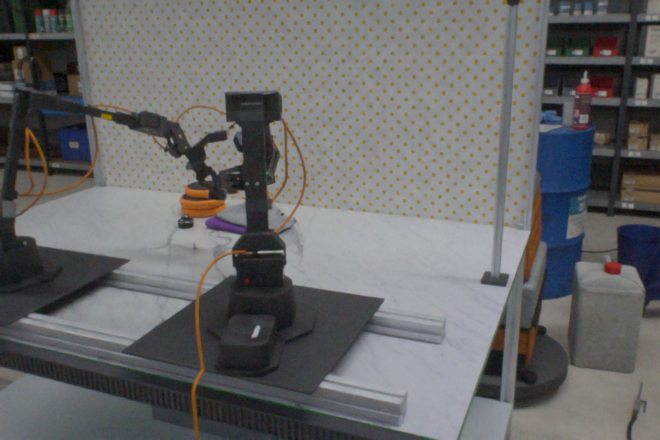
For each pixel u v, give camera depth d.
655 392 2.488
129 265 1.682
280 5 2.008
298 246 1.798
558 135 3.050
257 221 1.179
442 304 1.418
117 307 1.435
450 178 1.956
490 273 1.552
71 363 1.208
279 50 2.054
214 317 1.253
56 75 6.489
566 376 2.610
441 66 1.869
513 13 1.341
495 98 1.835
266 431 1.057
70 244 1.851
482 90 1.843
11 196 1.433
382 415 1.008
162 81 2.263
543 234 3.205
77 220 2.075
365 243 1.811
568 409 2.392
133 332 1.318
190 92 2.231
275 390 1.078
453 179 1.953
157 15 2.193
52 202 2.290
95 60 2.351
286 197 2.202
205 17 2.123
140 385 1.147
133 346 1.166
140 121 1.545
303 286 1.413
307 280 1.563
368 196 2.080
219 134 1.654
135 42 2.260
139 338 1.195
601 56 4.396
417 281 1.544
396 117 1.967
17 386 2.192
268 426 1.055
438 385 1.107
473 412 1.999
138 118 1.559
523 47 1.767
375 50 1.932
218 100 2.196
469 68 1.839
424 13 1.844
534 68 1.771
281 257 1.196
